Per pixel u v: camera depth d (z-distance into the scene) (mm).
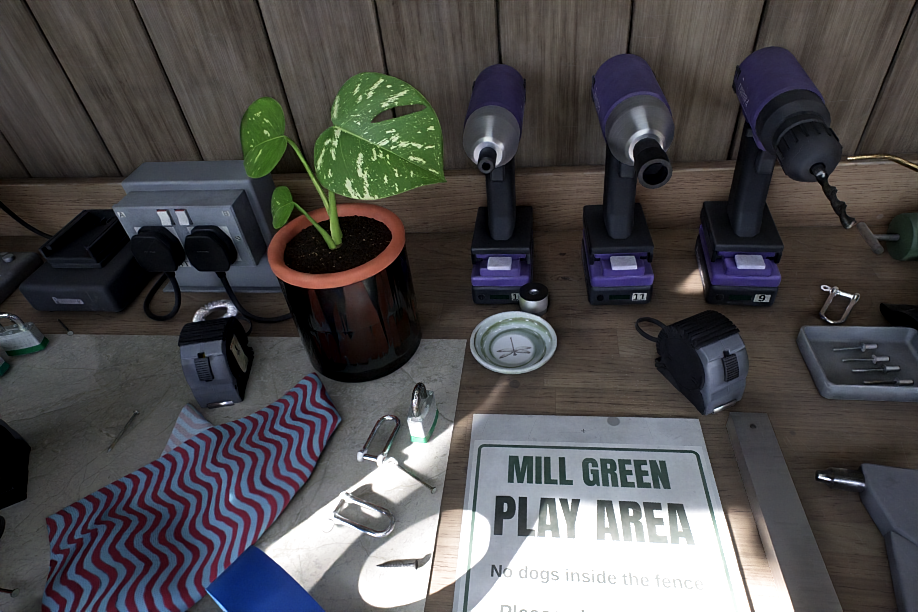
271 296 775
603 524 490
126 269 775
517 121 575
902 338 612
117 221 795
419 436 563
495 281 694
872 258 723
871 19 642
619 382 609
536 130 765
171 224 673
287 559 495
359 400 621
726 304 679
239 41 733
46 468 592
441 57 717
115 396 659
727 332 544
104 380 680
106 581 465
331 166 505
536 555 476
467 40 700
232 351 622
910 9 633
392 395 622
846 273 707
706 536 476
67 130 846
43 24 750
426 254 816
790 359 613
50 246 762
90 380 682
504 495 519
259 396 638
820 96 530
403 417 598
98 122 833
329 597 468
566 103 737
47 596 465
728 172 748
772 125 524
